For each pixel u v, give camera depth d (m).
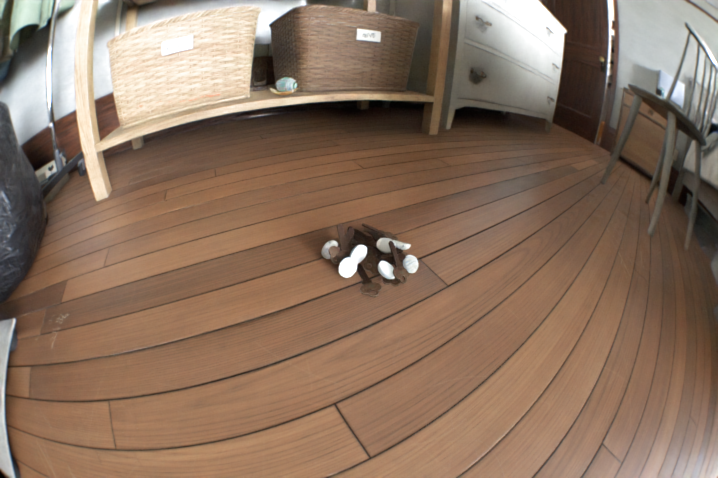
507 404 0.177
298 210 0.425
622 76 1.324
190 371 0.185
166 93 0.463
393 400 0.190
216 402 0.167
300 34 0.565
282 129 0.849
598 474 0.073
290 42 0.614
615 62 1.315
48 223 0.319
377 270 0.314
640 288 0.281
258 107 0.565
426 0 0.826
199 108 0.534
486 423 0.164
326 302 0.277
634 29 0.861
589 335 0.226
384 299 0.285
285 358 0.217
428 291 0.298
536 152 0.927
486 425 0.163
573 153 1.122
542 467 0.112
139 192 0.458
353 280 0.307
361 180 0.530
